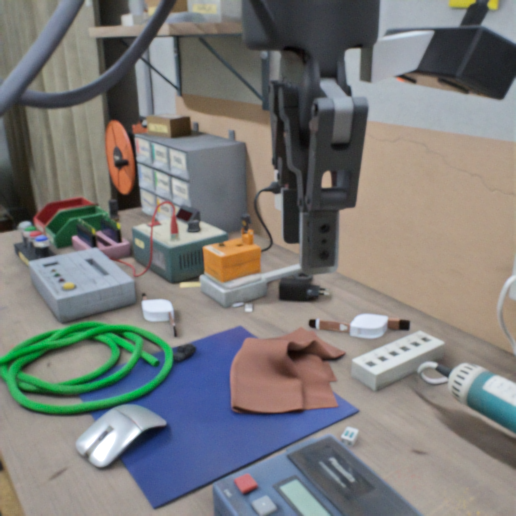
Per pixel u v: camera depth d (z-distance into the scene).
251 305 0.972
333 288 1.040
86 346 0.865
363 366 0.748
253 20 0.297
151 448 0.643
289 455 0.551
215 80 1.351
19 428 0.687
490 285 0.838
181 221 1.178
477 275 0.853
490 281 0.837
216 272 0.978
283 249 1.233
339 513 0.487
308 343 0.779
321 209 0.300
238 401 0.700
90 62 1.708
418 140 0.889
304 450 0.557
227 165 1.290
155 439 0.657
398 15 0.868
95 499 0.578
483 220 0.823
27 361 0.808
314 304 0.981
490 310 0.848
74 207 1.357
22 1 2.124
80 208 1.350
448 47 0.294
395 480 0.593
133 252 1.237
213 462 0.620
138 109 1.767
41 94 0.235
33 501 0.578
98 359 0.830
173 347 0.850
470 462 0.615
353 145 0.280
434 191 0.885
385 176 0.964
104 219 1.269
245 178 1.327
